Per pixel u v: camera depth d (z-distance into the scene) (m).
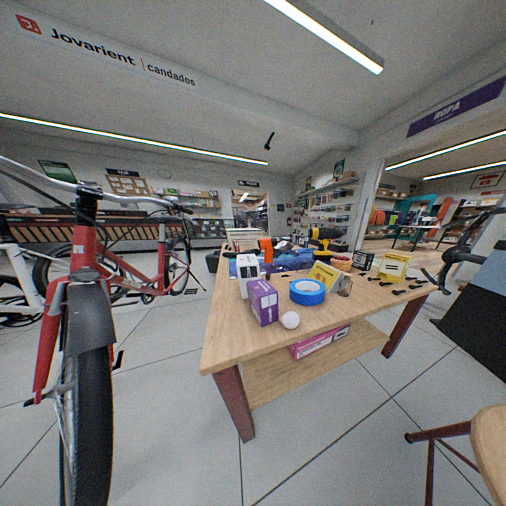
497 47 1.262
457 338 0.844
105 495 0.233
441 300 1.329
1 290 1.332
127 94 1.881
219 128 2.549
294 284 0.441
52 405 0.537
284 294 0.456
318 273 0.540
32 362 0.692
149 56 1.406
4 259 2.231
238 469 0.409
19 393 0.571
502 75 1.262
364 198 2.700
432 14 1.098
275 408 0.543
